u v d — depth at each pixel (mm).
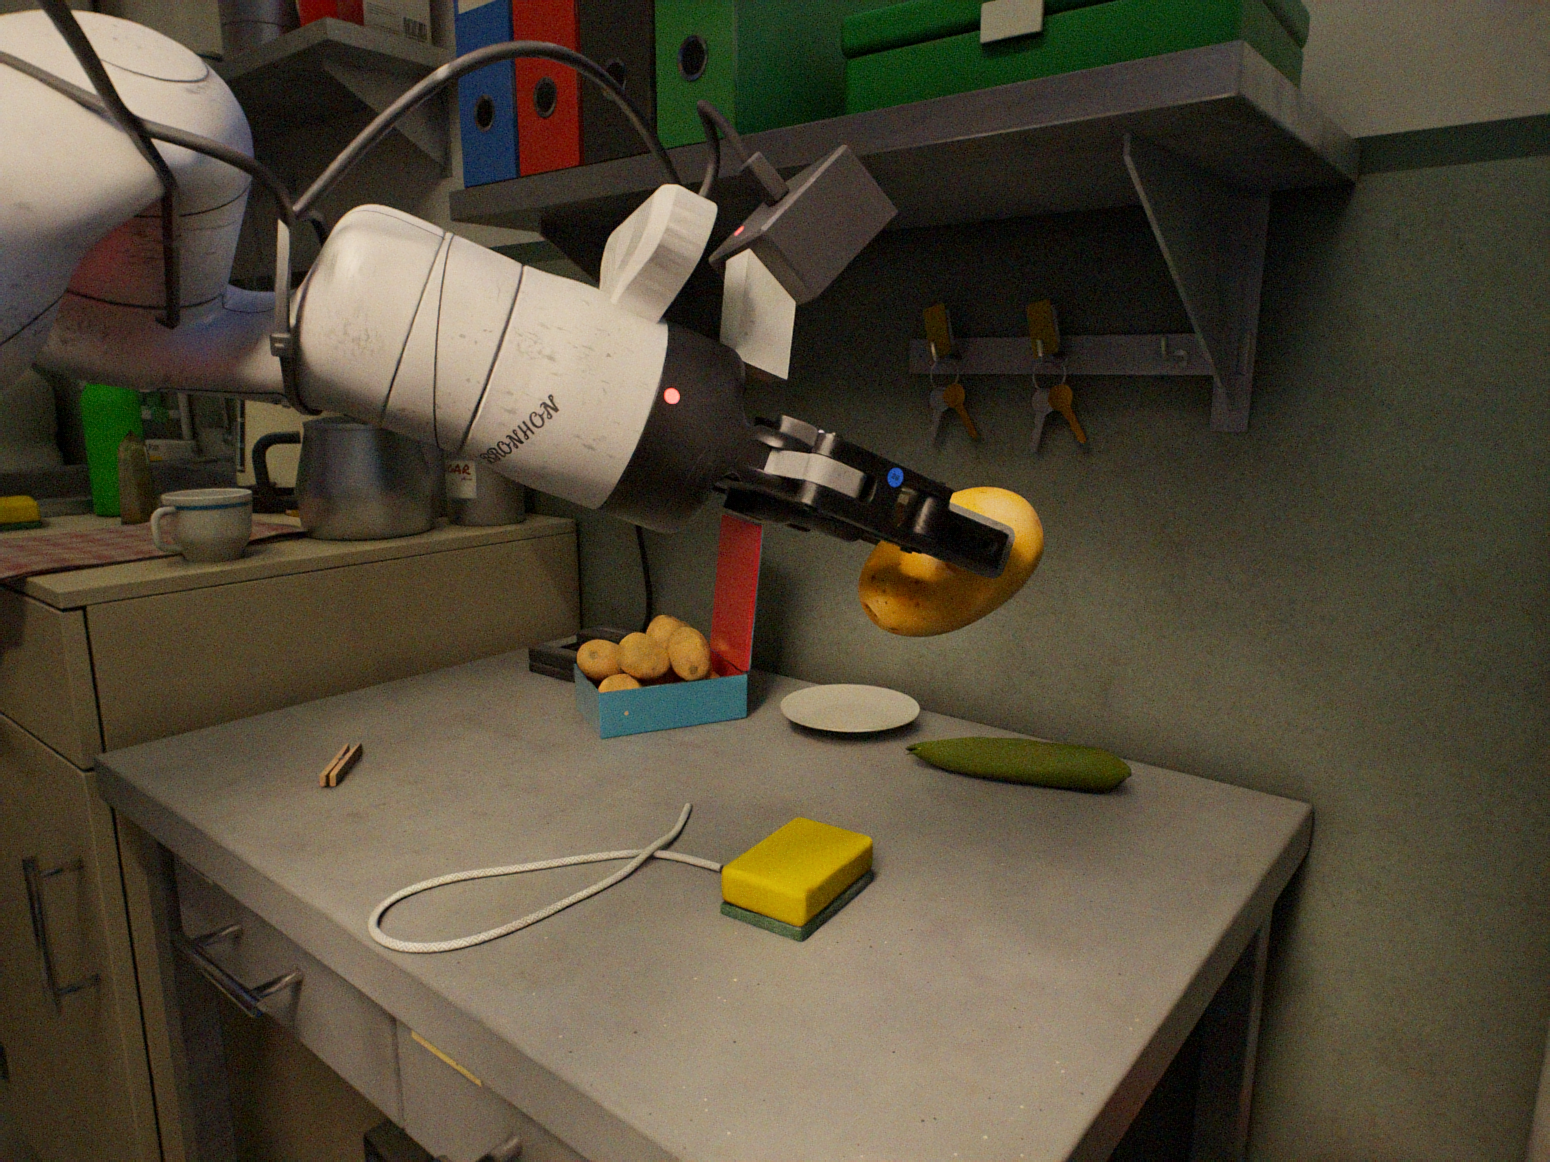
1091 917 612
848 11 750
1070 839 715
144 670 918
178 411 2002
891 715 943
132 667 910
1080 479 859
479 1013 520
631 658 913
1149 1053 504
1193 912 618
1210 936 592
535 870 668
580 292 341
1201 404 787
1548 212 636
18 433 2227
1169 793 794
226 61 1300
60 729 916
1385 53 677
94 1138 1078
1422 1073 761
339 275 305
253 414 1333
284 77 1292
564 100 772
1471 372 674
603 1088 465
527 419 329
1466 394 678
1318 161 628
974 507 413
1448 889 731
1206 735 825
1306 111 573
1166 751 848
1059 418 862
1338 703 758
